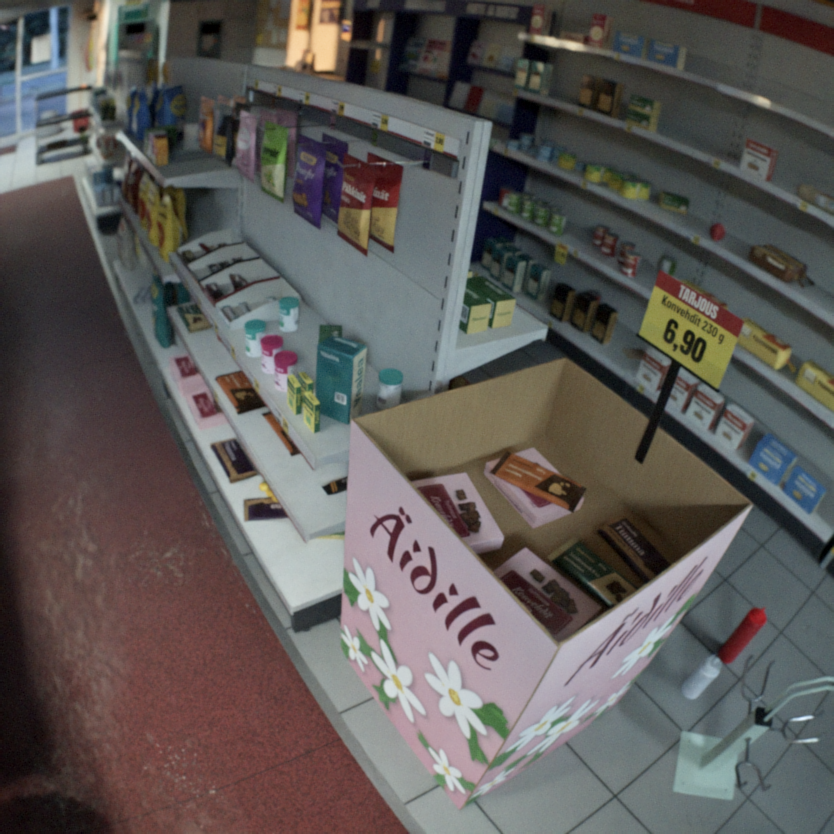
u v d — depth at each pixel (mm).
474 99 3289
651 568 1193
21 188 4767
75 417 2214
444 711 1154
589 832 1212
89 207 4239
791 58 1787
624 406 1294
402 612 1182
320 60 4913
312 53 4982
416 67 3706
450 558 966
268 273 1886
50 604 1530
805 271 2018
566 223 3130
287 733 1375
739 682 1587
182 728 1328
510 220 3105
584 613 1022
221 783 1229
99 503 1884
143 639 1516
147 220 2323
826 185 1904
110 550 1739
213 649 1537
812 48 1668
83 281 3165
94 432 2161
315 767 1310
